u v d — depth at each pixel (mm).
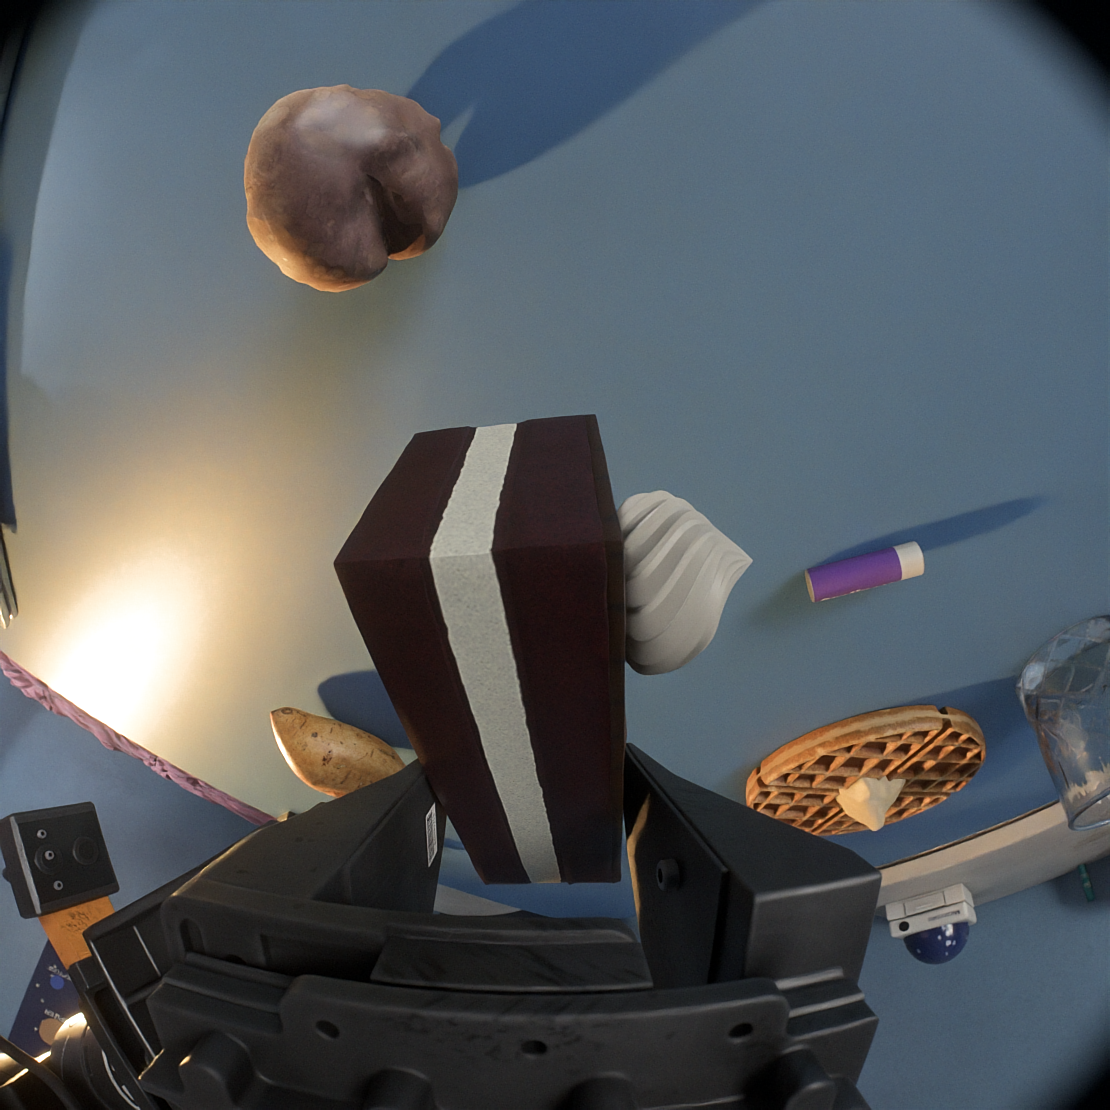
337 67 99
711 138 105
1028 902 571
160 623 298
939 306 122
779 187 111
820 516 182
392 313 151
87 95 94
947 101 81
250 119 108
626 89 100
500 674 81
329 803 84
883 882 509
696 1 80
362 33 92
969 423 144
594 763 96
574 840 117
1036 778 314
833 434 159
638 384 159
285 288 147
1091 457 138
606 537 67
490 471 89
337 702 325
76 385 177
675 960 76
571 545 67
